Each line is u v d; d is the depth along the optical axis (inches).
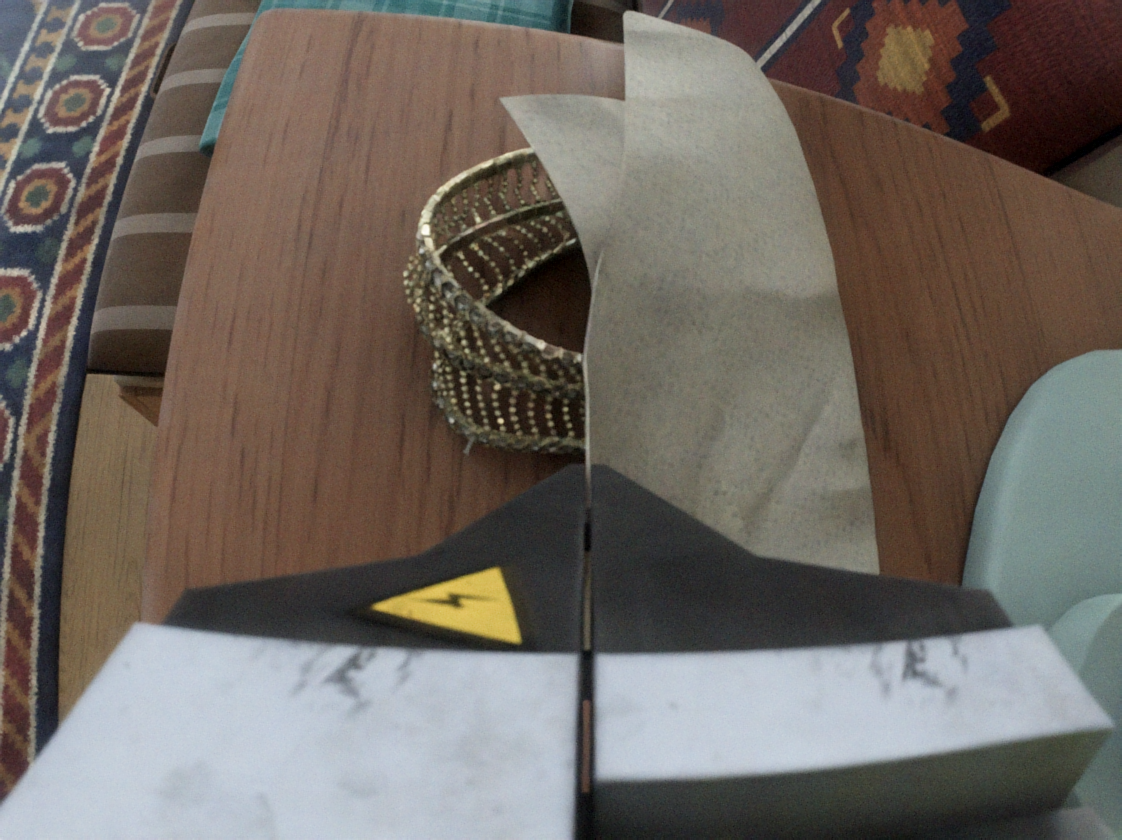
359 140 6.17
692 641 2.04
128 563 33.01
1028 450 6.39
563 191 4.78
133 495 33.95
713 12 20.39
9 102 37.20
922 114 12.47
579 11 27.78
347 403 5.54
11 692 29.40
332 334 5.66
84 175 37.27
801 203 6.09
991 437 6.99
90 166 37.49
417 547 5.38
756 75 6.52
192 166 22.14
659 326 5.04
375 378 5.64
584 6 27.96
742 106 6.19
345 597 2.30
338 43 6.42
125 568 32.91
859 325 6.89
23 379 33.55
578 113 5.19
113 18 40.52
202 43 23.65
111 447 34.25
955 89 11.48
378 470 5.46
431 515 5.47
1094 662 4.92
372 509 5.38
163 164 21.99
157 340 21.10
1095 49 9.02
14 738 28.82
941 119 12.08
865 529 5.57
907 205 7.58
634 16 6.43
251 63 6.17
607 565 2.59
